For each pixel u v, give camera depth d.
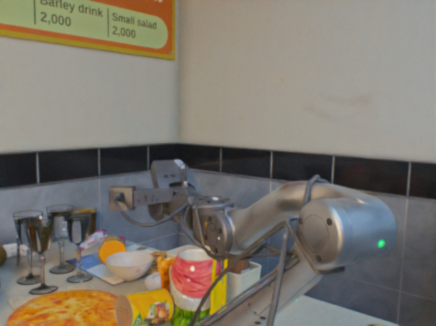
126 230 1.812
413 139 1.343
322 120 1.533
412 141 1.346
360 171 1.452
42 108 1.487
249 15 1.690
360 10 1.412
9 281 1.190
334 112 1.501
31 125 1.464
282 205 0.496
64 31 1.507
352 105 1.458
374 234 0.402
